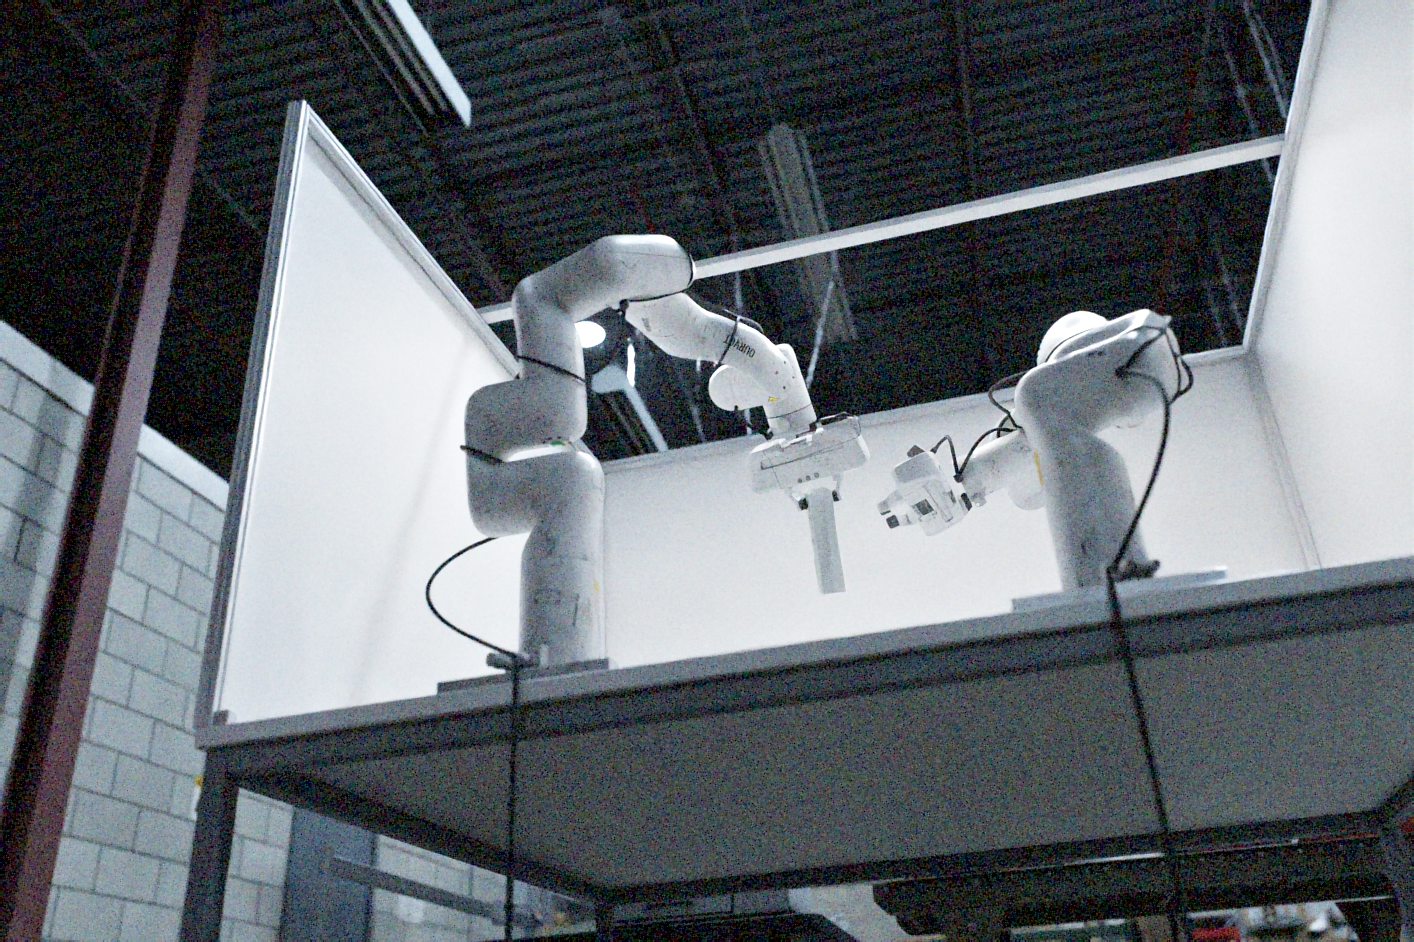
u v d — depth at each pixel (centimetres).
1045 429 133.7
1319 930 884.8
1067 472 130.1
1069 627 116.0
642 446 628.0
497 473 150.0
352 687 170.7
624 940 270.2
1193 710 145.5
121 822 536.6
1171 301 1063.4
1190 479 251.7
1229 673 132.6
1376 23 158.8
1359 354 189.5
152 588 582.6
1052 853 223.1
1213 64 819.8
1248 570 240.3
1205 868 243.7
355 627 174.2
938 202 926.5
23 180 855.5
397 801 164.7
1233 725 153.1
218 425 1151.1
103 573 485.1
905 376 1157.5
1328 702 145.7
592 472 149.2
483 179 876.9
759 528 273.8
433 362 215.0
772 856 219.3
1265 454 249.8
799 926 262.7
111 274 948.9
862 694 121.5
